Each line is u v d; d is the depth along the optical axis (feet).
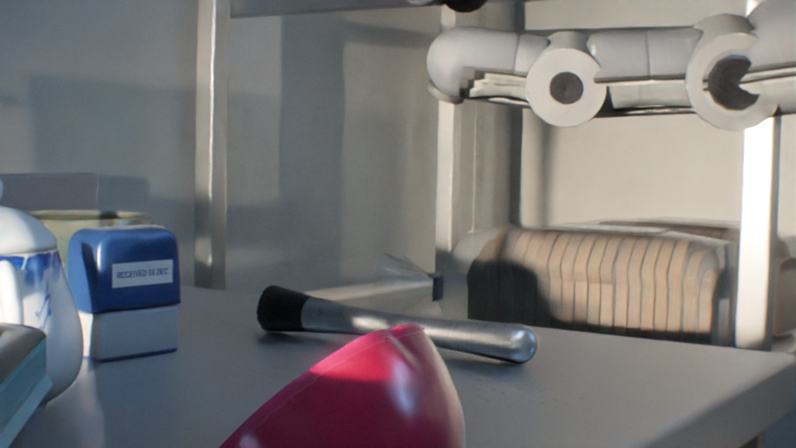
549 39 0.869
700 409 1.943
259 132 4.476
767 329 2.893
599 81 0.828
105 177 3.832
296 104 4.654
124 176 3.904
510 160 6.171
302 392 1.432
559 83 0.833
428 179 5.507
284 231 4.639
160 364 2.233
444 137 5.200
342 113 4.913
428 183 5.509
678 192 5.669
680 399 2.007
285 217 4.639
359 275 5.085
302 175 4.714
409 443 1.476
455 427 1.570
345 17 4.889
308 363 2.289
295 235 4.699
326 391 1.438
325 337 2.603
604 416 1.874
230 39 4.304
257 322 2.795
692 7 5.573
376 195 5.158
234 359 2.310
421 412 1.504
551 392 2.059
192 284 4.215
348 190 4.982
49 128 3.618
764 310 2.874
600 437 1.735
